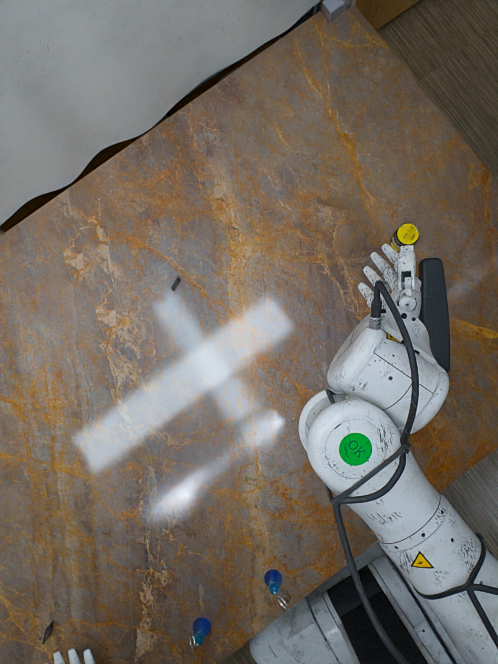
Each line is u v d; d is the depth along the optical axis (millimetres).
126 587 883
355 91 965
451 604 496
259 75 968
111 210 945
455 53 1712
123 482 900
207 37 866
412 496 485
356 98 963
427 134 956
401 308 590
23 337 924
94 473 901
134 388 915
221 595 882
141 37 746
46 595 883
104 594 883
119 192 948
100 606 881
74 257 937
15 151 793
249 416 910
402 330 442
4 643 876
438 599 501
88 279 933
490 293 929
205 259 936
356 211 943
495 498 1579
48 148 825
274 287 931
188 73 915
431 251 936
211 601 881
